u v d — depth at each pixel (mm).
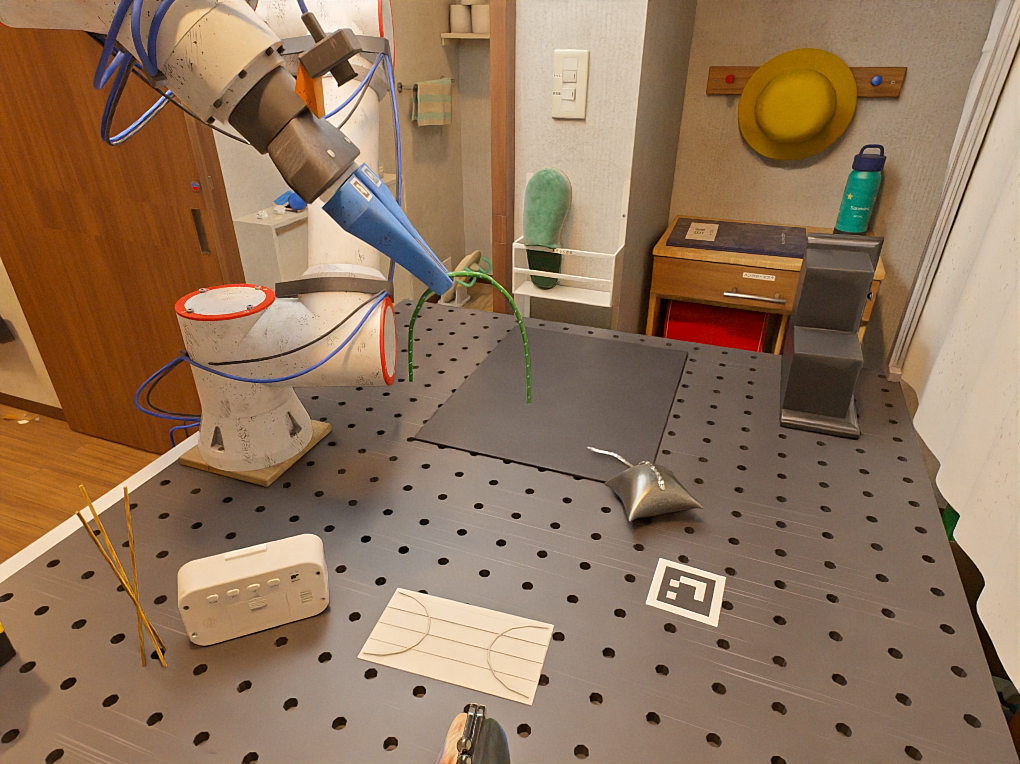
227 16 421
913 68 1543
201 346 789
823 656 625
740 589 696
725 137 1752
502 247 1428
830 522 789
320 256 817
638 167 1360
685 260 1585
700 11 1648
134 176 1760
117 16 406
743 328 1697
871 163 1561
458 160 3522
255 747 548
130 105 1655
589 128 1293
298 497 830
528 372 577
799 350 939
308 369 768
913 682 603
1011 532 643
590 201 1358
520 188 1404
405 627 649
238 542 759
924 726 567
